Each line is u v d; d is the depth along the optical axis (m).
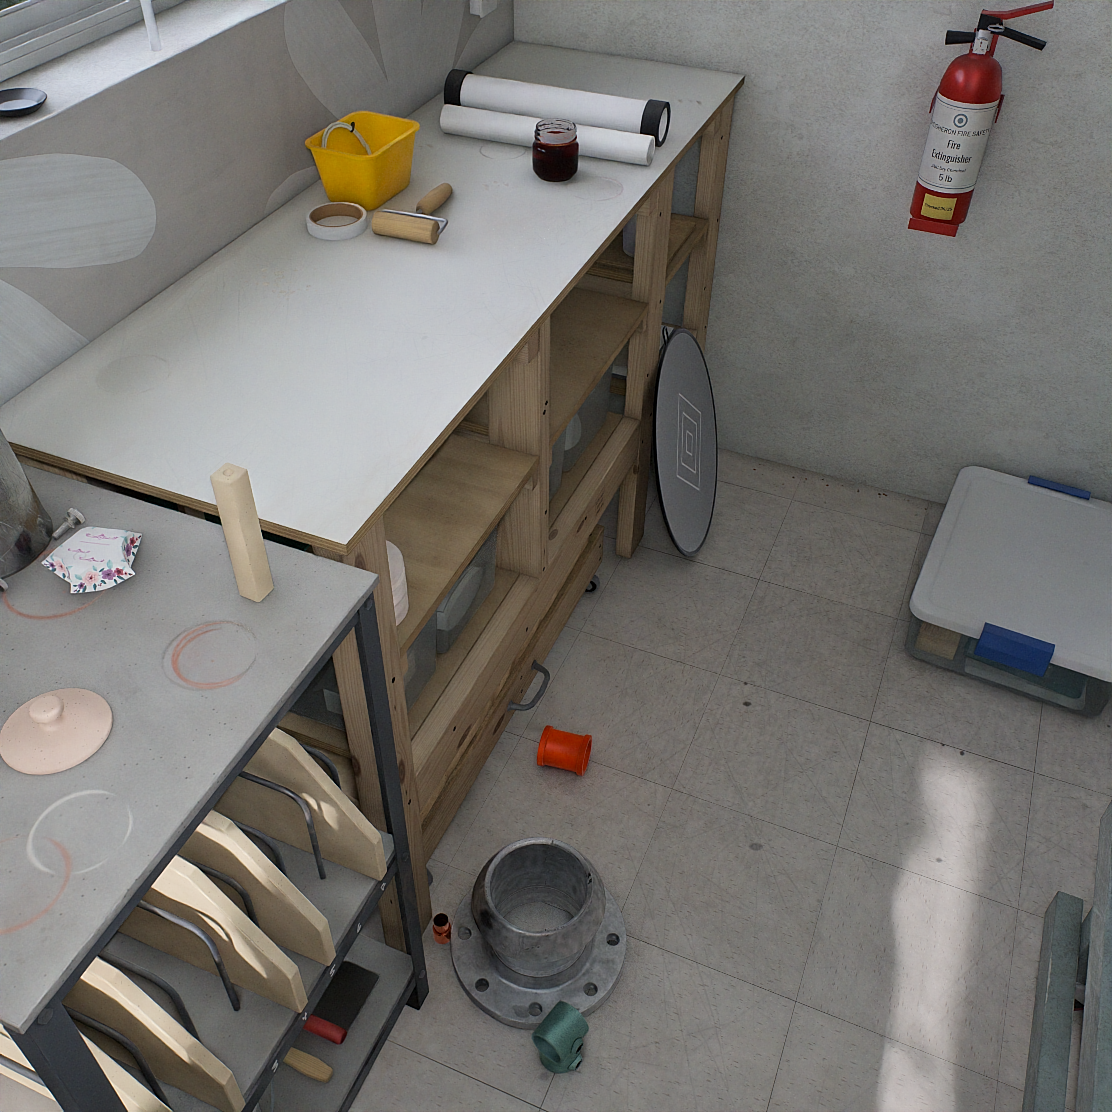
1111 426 2.360
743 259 2.454
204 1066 1.118
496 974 1.733
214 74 1.517
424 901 1.764
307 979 1.300
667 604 2.380
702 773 2.050
